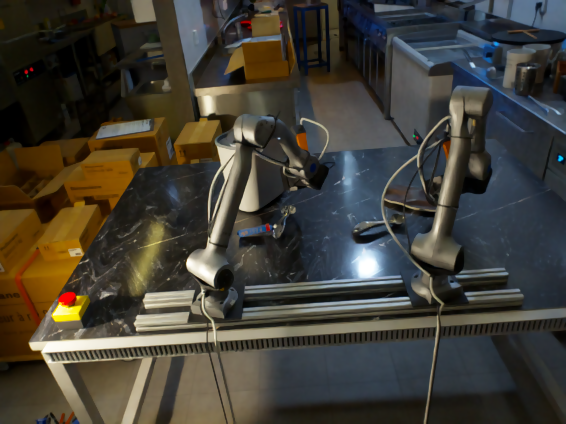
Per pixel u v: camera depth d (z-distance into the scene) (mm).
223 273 1015
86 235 1867
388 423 1705
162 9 2464
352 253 1295
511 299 1045
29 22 4454
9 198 2099
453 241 1009
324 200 1576
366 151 1910
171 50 2579
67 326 1115
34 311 1815
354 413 1754
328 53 6323
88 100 4492
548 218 1360
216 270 1008
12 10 4182
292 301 1141
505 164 1694
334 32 9321
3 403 1936
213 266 1019
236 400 1852
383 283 1125
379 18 4653
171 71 2641
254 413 1793
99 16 7237
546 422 1650
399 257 1259
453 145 964
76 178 2146
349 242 1343
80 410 1252
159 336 1079
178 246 1405
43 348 1105
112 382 1987
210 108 2870
